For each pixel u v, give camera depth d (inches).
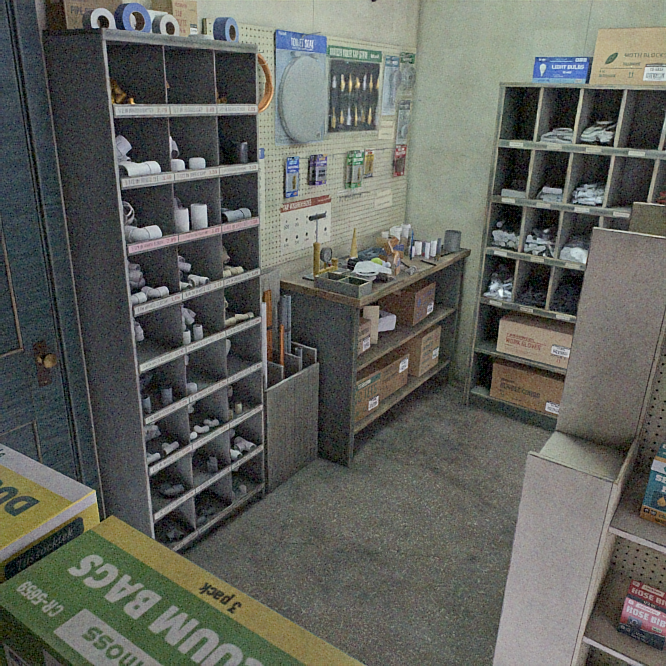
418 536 105.77
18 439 83.62
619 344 64.03
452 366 159.84
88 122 72.62
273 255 116.93
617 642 63.56
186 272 95.90
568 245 128.64
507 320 139.11
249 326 98.94
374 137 136.29
